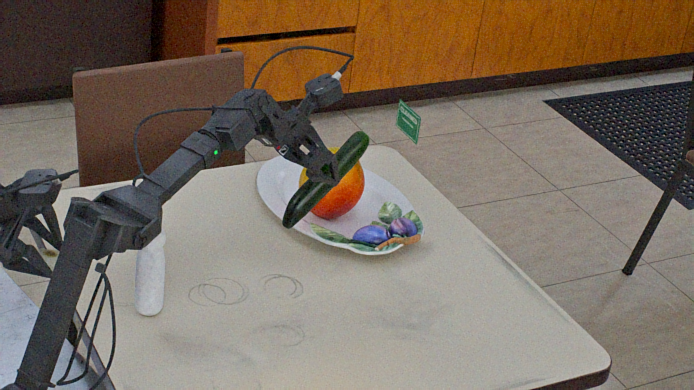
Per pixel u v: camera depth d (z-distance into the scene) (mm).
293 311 1845
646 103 4561
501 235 3583
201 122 2469
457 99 4415
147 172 2437
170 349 1727
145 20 3984
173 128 2438
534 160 4047
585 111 4431
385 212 2111
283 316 1830
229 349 1743
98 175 2379
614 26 4556
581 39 4507
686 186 3993
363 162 2303
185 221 2040
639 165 4087
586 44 4533
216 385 1668
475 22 4221
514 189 3849
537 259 3486
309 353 1756
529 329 1875
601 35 4547
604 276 3446
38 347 1520
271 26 3828
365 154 2333
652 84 4757
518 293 1961
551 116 4378
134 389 1641
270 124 1743
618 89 4672
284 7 3816
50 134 3817
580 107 4457
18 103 3982
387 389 1704
